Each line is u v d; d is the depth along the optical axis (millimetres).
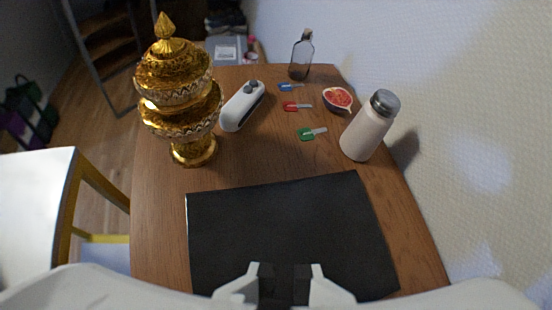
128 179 1017
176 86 155
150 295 57
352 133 279
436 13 207
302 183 260
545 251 90
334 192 258
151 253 189
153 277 175
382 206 266
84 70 1497
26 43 864
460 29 181
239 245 205
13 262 120
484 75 166
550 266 79
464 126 203
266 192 246
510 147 145
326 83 408
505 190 151
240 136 301
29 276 123
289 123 329
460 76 198
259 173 271
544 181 104
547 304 65
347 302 70
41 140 947
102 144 1106
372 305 58
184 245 203
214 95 211
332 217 238
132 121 1250
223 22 1346
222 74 378
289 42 745
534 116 114
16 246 135
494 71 152
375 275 200
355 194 260
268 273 97
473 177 194
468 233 196
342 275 198
